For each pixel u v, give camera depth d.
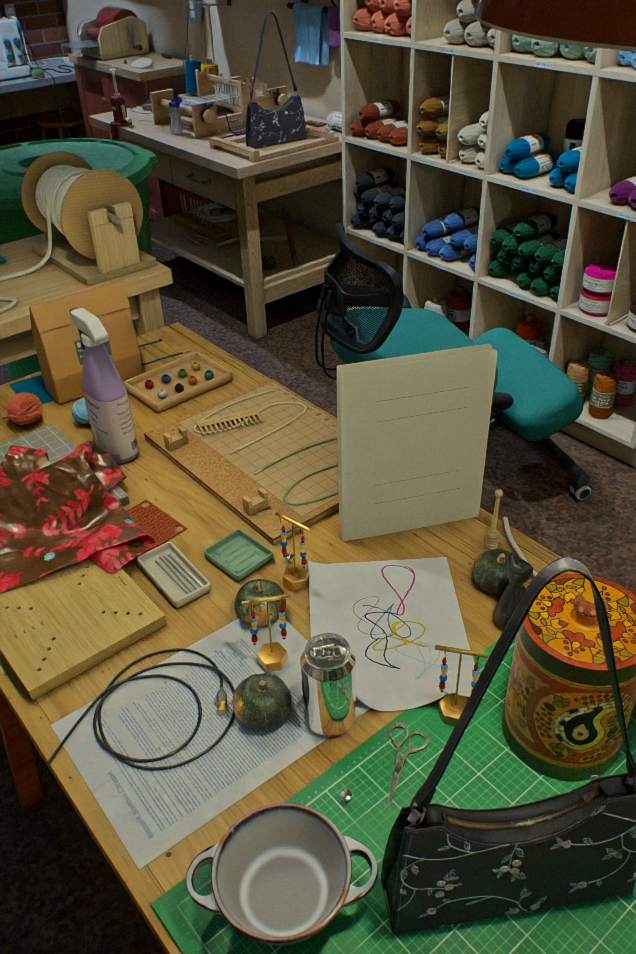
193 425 1.539
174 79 4.014
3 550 1.239
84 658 1.077
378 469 1.210
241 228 3.205
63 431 1.567
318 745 0.981
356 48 2.879
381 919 0.813
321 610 1.160
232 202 3.180
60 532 1.288
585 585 0.907
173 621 1.154
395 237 3.073
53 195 1.825
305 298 3.788
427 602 1.167
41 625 1.128
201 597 1.191
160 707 1.033
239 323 3.597
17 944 1.510
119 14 4.154
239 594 1.130
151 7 4.193
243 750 0.978
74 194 1.756
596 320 2.501
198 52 4.033
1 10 4.723
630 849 0.775
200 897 0.785
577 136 2.506
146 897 0.841
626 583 2.217
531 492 2.555
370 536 1.286
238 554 1.259
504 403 2.018
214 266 3.546
